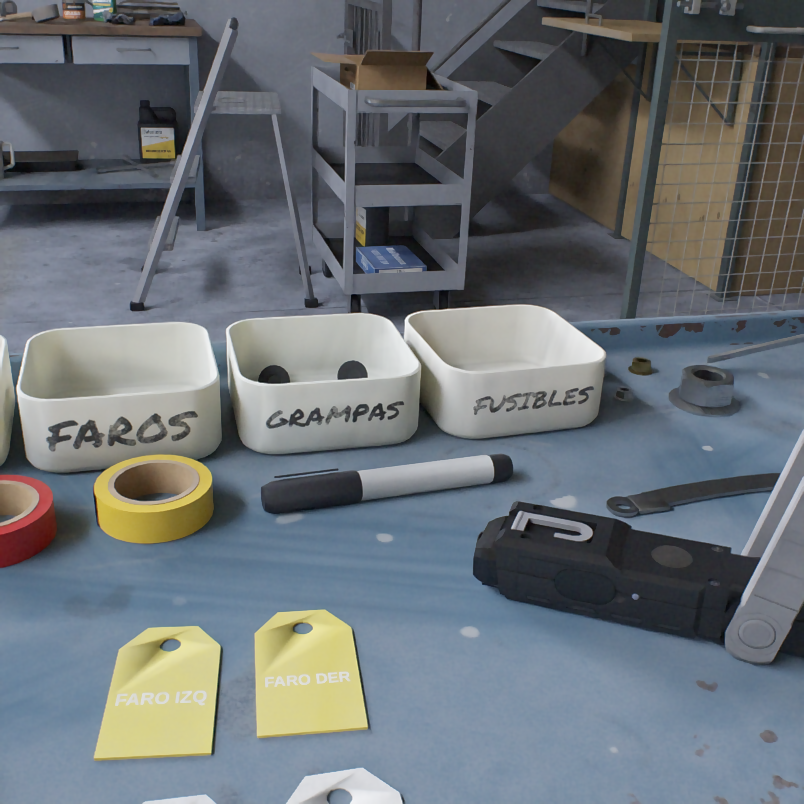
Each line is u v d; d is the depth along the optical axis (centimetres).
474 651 38.7
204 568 43.1
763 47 336.2
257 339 60.5
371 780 32.2
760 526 39.8
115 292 352.9
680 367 67.2
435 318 62.8
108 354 58.4
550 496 50.2
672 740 34.6
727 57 360.1
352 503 48.8
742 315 71.0
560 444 55.7
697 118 382.9
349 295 328.2
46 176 424.1
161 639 38.4
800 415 60.7
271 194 494.8
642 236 241.2
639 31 335.2
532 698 36.3
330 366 62.5
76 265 380.8
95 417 49.0
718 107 368.3
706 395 59.8
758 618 37.4
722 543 46.7
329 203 492.1
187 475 47.8
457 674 37.4
